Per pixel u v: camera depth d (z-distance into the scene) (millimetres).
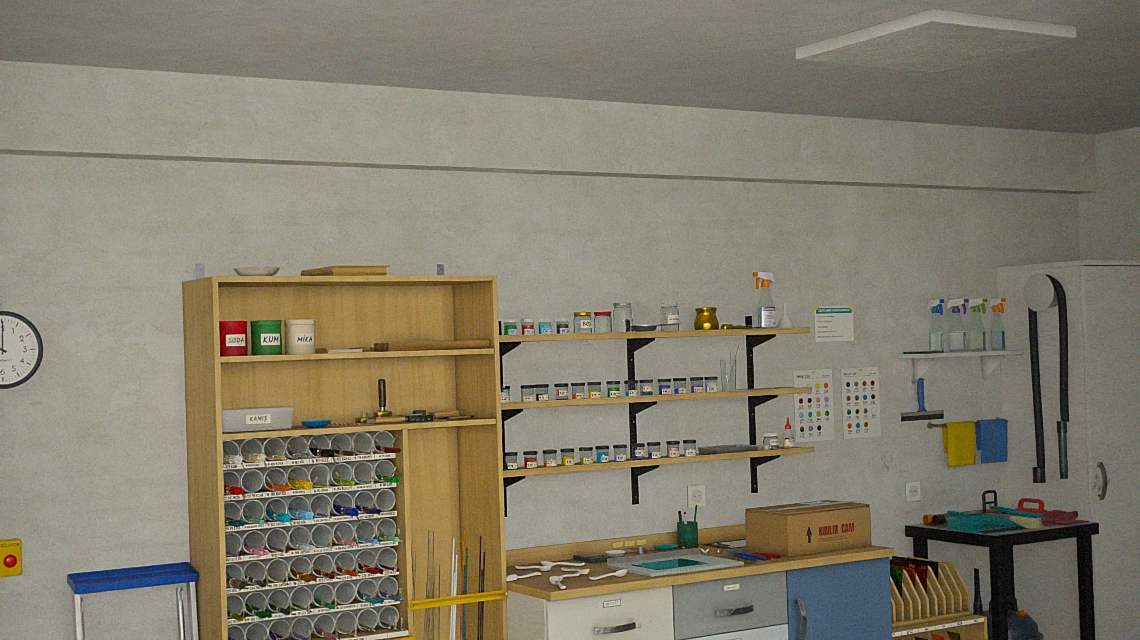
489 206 5554
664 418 5925
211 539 4724
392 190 5355
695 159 5901
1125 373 6592
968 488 6761
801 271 6305
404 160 5257
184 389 4948
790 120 6153
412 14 4134
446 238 5459
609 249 5818
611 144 5701
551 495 5650
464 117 5383
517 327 5598
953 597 6075
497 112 5453
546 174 5684
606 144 5690
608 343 5802
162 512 4898
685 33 4502
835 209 6412
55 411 4735
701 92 5564
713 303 6065
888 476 6517
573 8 4124
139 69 4786
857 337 6452
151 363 4895
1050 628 6665
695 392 5828
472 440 5326
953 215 6767
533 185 5653
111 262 4840
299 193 5175
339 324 5210
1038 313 6691
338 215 5246
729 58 4919
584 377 5741
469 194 5513
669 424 5936
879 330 6518
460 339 5392
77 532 4758
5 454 4655
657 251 5933
